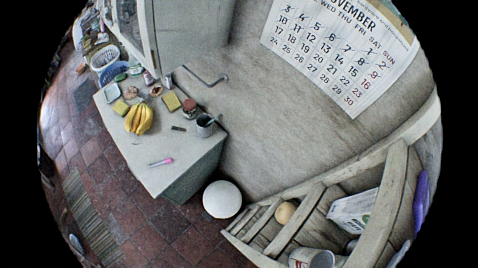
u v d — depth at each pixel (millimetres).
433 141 162
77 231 943
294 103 446
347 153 410
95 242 994
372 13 157
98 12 1414
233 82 569
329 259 287
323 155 485
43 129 1212
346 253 361
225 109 721
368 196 316
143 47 297
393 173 192
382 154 278
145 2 186
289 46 338
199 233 1342
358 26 201
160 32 267
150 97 847
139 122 772
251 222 1040
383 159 281
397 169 187
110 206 1246
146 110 751
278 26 319
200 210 1438
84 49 1131
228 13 359
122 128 739
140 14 216
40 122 1192
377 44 194
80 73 1793
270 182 872
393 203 151
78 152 1364
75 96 1643
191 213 1410
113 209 1244
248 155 848
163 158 721
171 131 785
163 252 1188
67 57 1968
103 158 1432
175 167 714
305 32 289
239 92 582
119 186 1361
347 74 284
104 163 1413
